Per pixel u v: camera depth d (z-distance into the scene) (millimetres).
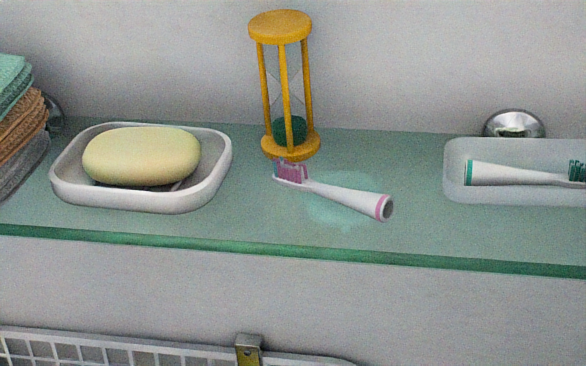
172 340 786
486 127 603
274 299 735
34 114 596
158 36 621
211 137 602
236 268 725
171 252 729
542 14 557
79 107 668
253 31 550
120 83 649
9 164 579
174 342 779
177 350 775
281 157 569
